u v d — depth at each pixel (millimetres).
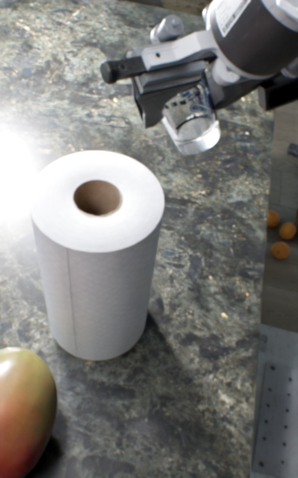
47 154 812
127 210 458
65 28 1024
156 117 354
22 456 475
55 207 453
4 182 769
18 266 684
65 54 972
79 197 483
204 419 584
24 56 957
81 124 860
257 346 645
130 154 828
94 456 550
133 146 840
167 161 826
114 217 452
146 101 308
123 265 456
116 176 481
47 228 438
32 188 464
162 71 285
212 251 727
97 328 545
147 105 317
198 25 1073
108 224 447
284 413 891
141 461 552
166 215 759
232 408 595
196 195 788
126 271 467
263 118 911
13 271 679
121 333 572
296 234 1763
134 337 611
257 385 927
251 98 942
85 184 476
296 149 1982
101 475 540
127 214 455
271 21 244
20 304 651
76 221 446
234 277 704
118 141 844
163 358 624
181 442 567
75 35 1012
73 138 839
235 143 866
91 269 450
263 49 263
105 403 585
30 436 481
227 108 919
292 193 1877
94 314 519
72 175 477
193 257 718
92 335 559
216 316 665
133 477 542
